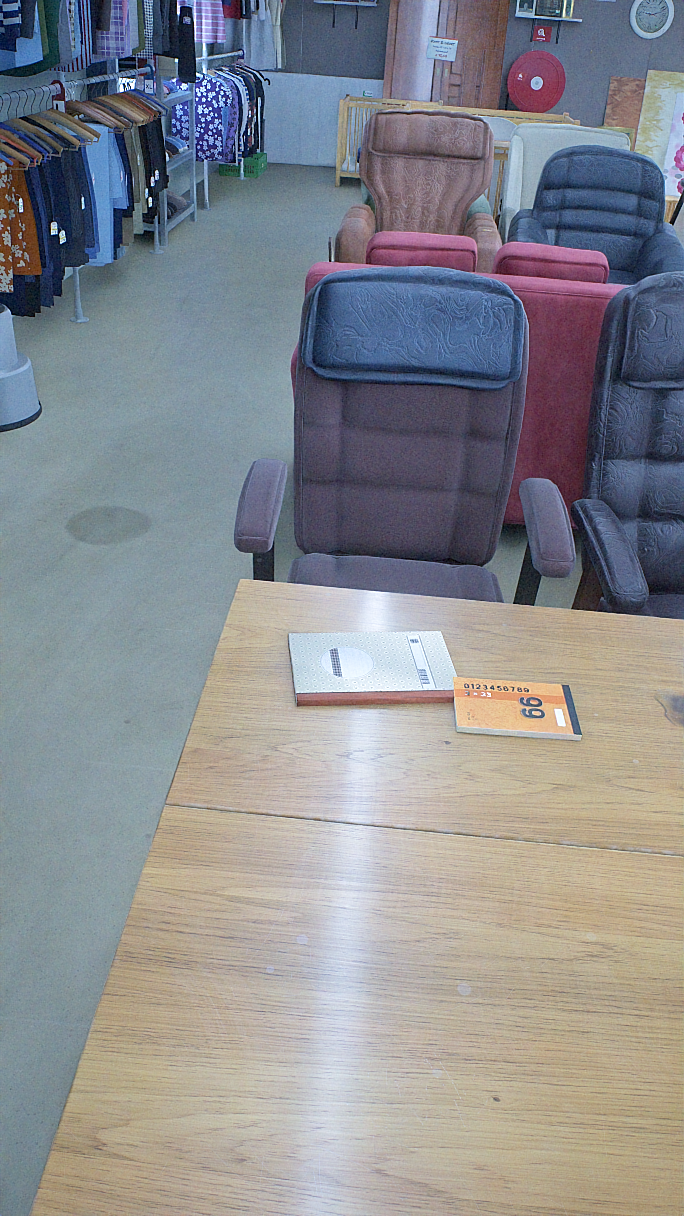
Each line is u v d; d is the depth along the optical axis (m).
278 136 10.326
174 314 5.250
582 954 0.885
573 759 1.119
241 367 4.555
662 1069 0.789
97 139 4.473
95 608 2.719
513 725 1.151
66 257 4.598
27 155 3.869
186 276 5.979
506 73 10.000
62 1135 0.715
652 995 0.850
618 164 4.774
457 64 9.778
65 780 2.124
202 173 9.213
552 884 0.955
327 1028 0.806
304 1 9.797
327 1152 0.716
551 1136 0.736
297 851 0.974
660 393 2.156
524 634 1.339
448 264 2.796
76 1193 0.680
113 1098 0.742
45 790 2.093
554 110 10.149
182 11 5.826
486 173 4.891
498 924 0.909
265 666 1.240
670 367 2.094
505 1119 0.746
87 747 2.221
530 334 2.735
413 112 4.793
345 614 1.356
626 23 9.657
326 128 10.234
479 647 1.305
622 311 2.096
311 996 0.831
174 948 0.865
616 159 4.780
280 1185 0.694
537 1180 0.707
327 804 1.034
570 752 1.130
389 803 1.040
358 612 1.363
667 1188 0.706
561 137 5.627
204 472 3.531
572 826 1.026
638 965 0.877
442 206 4.942
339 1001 0.829
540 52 9.695
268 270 6.229
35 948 1.746
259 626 1.318
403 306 2.150
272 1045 0.789
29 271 3.987
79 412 3.961
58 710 2.327
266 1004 0.822
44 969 1.710
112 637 2.602
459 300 2.143
